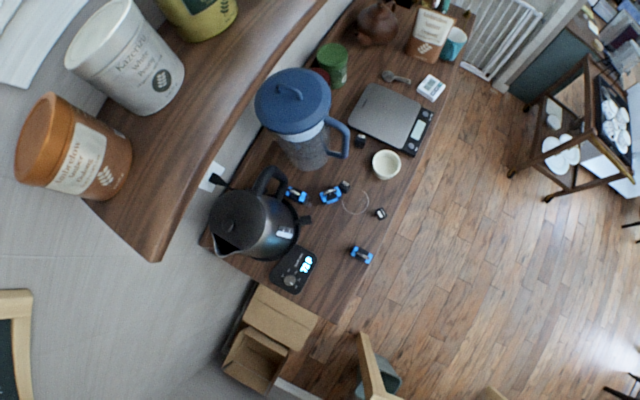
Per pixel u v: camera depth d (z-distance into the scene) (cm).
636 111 80.5
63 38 13.6
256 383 114.9
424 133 65.9
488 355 135.6
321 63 61.2
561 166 123.3
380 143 68.8
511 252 144.7
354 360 141.5
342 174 68.1
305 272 62.6
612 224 139.7
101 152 17.0
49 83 14.9
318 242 65.8
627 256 133.7
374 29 64.9
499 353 135.1
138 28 14.2
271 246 51.8
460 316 141.3
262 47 22.1
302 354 143.8
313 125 42.9
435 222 150.9
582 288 135.6
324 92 42.7
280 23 22.5
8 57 7.9
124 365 47.2
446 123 159.9
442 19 55.3
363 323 144.7
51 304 23.7
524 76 137.2
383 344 142.0
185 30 20.7
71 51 12.6
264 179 47.0
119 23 12.2
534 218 146.6
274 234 49.7
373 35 66.6
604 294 132.1
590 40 80.7
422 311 143.5
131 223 20.3
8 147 12.7
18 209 16.2
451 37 67.7
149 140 21.4
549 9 84.1
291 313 119.5
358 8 73.0
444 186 153.8
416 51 69.1
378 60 72.9
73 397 29.1
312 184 68.1
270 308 120.3
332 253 65.2
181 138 21.1
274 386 132.0
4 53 7.2
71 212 24.6
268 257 64.2
